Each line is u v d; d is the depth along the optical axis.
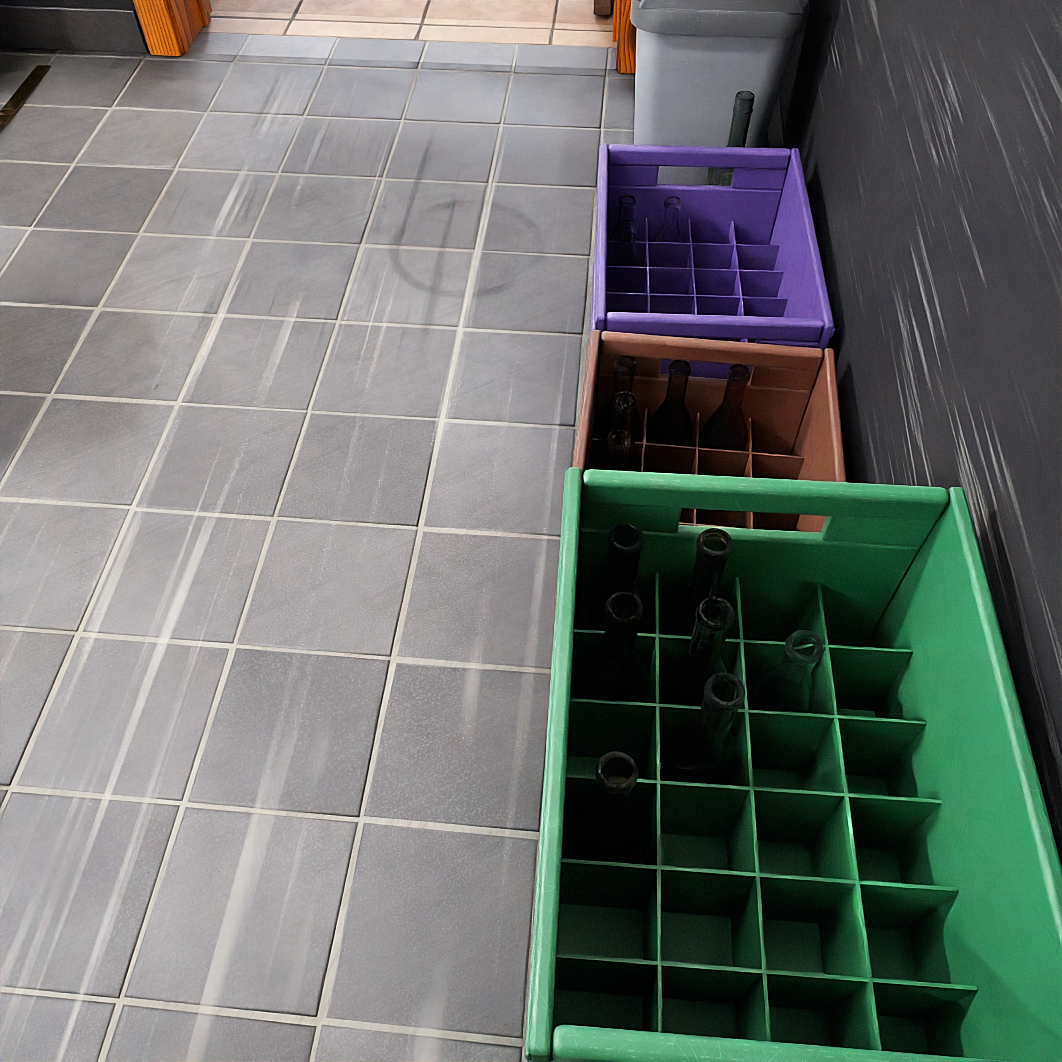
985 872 0.606
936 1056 0.481
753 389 1.203
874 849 0.770
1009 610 0.679
